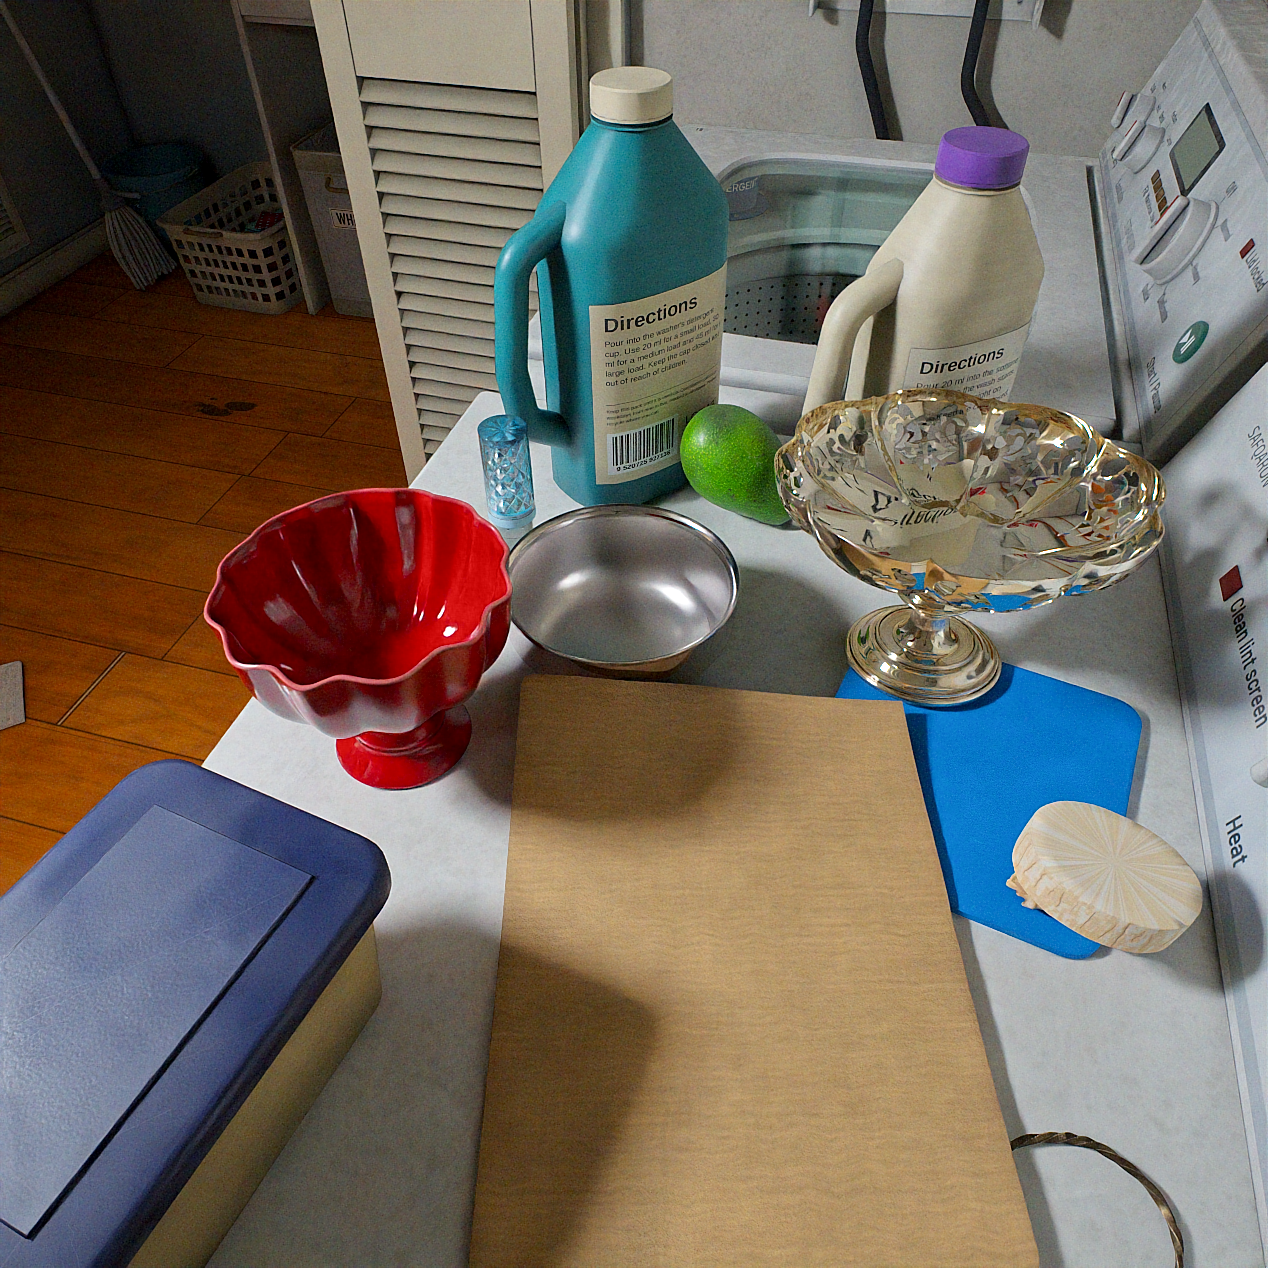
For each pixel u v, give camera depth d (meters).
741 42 1.339
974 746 0.548
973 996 0.450
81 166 3.081
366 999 0.427
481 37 1.299
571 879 0.486
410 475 1.878
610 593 0.637
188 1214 0.343
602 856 0.493
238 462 2.354
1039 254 0.579
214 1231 0.368
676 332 0.634
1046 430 0.580
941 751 0.546
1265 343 0.668
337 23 1.342
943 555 0.531
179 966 0.352
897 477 0.588
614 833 0.499
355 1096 0.421
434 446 1.822
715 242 0.615
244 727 0.568
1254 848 0.468
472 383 1.689
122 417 2.500
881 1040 0.431
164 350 2.745
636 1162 0.398
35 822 1.621
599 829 0.500
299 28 2.571
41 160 2.938
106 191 2.853
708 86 1.388
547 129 1.353
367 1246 0.381
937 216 0.551
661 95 0.552
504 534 0.664
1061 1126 0.410
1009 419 0.798
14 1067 0.327
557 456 0.705
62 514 2.214
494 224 1.473
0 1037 0.334
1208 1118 0.412
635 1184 0.392
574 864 0.490
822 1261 0.372
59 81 2.946
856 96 1.345
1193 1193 0.392
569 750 0.515
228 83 3.041
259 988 0.347
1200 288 0.783
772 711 0.543
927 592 0.474
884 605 0.638
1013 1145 0.402
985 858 0.497
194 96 3.101
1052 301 0.925
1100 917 0.422
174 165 3.213
